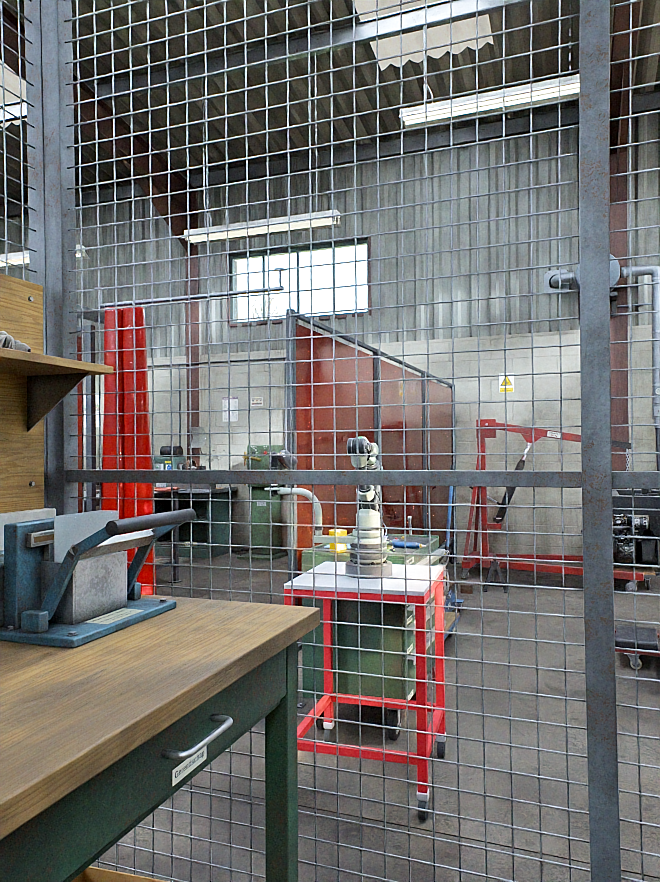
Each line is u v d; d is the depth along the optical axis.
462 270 7.301
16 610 1.194
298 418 7.925
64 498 1.644
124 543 1.285
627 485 1.216
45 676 0.992
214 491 7.677
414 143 7.420
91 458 3.646
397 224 7.528
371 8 5.789
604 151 1.224
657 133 6.658
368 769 2.621
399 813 2.309
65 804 0.768
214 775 2.587
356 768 2.629
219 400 8.293
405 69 6.442
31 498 1.592
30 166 1.662
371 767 2.637
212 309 8.340
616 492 4.003
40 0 1.673
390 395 7.539
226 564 7.298
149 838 2.182
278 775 1.329
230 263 8.353
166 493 6.200
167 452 8.236
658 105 6.592
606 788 1.217
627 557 5.814
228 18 5.927
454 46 6.127
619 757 2.720
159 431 8.591
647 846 2.127
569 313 6.921
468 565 6.275
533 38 6.028
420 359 7.423
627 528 5.955
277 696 1.282
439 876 1.977
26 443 1.580
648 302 6.670
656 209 6.654
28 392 1.582
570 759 2.701
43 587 1.242
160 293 8.633
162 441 8.575
